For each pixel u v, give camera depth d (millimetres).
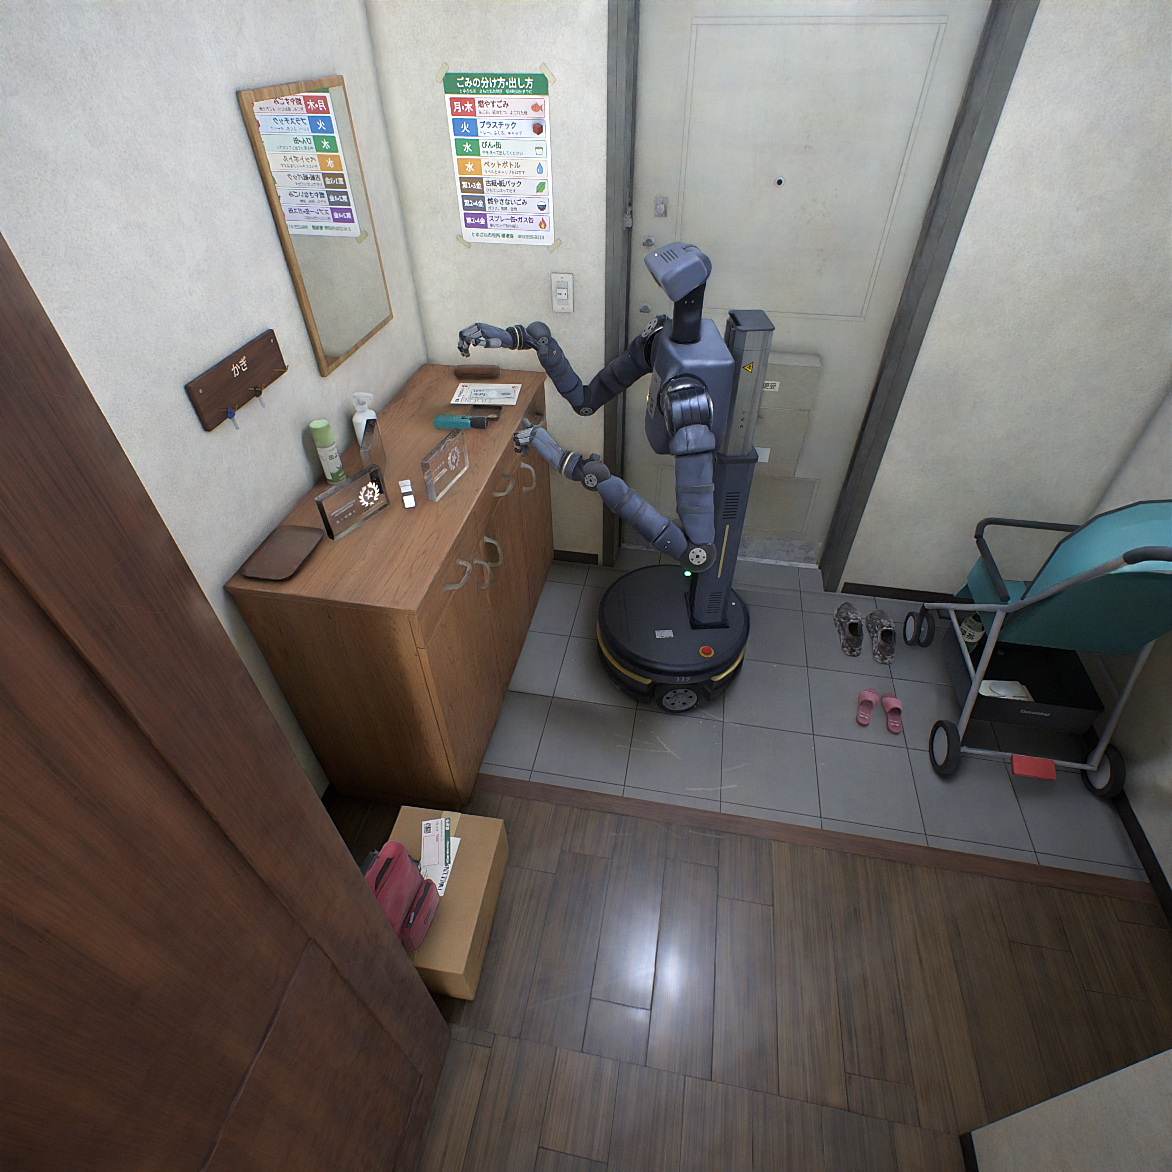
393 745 1745
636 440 2567
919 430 2167
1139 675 1825
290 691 1657
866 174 1857
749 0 1658
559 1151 1380
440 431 1908
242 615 1477
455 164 1887
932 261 1828
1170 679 1811
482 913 1591
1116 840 1886
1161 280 1764
